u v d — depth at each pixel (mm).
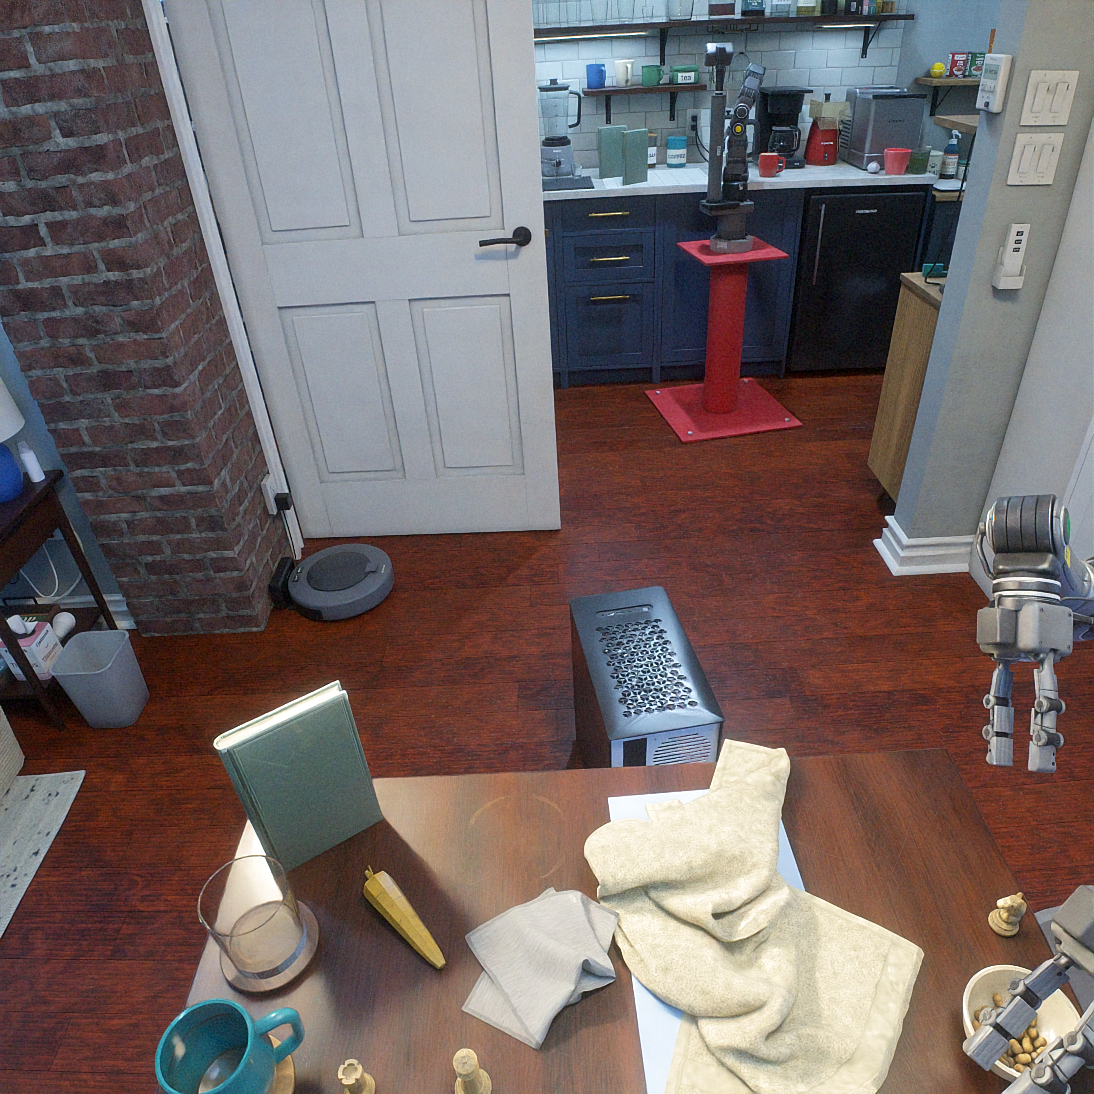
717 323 3160
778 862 809
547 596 2414
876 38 3352
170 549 2172
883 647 2139
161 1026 1399
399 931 758
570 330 3557
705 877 774
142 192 1739
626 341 3598
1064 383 1860
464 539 2702
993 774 1764
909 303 2327
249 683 2163
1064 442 1876
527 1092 645
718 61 2609
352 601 2322
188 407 1935
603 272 3407
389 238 2152
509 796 905
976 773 1770
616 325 3554
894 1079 633
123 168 1655
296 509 2679
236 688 2149
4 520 1846
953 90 3477
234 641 2317
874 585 2366
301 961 742
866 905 766
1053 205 1801
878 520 2656
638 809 875
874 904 766
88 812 1817
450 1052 675
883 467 2601
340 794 829
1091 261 1725
